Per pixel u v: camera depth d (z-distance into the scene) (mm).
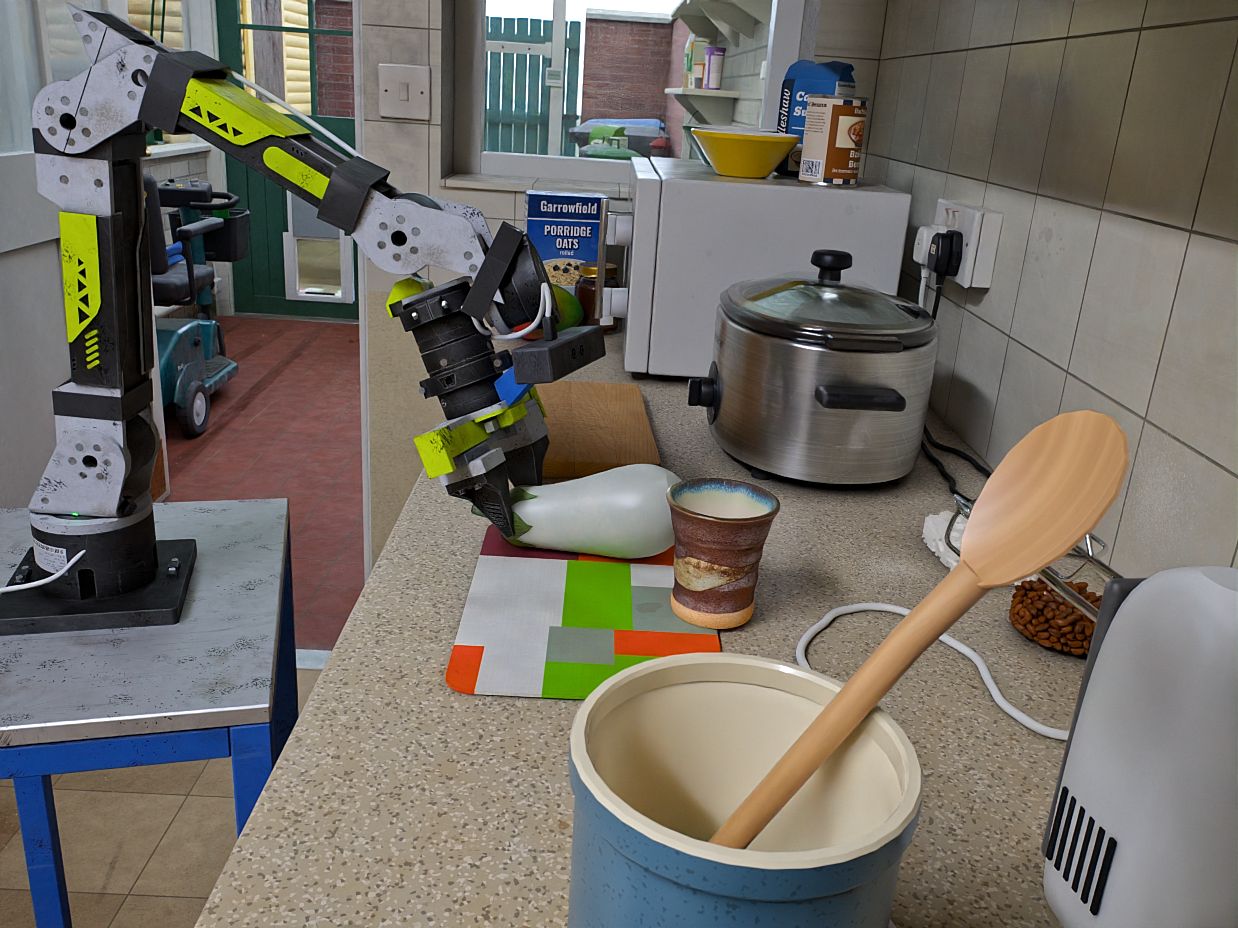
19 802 1139
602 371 1414
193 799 1894
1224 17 754
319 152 780
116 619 845
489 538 862
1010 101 1148
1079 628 728
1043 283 1036
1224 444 725
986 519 369
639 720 402
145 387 860
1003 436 1114
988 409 1160
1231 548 710
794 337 974
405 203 761
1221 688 411
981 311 1199
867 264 1316
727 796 429
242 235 4360
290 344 5081
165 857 1751
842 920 322
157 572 913
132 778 1939
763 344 996
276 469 3482
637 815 319
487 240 836
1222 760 419
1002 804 577
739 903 311
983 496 373
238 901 475
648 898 323
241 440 3731
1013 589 842
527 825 536
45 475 833
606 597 775
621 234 1338
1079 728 474
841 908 320
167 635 842
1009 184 1137
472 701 640
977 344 1205
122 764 747
